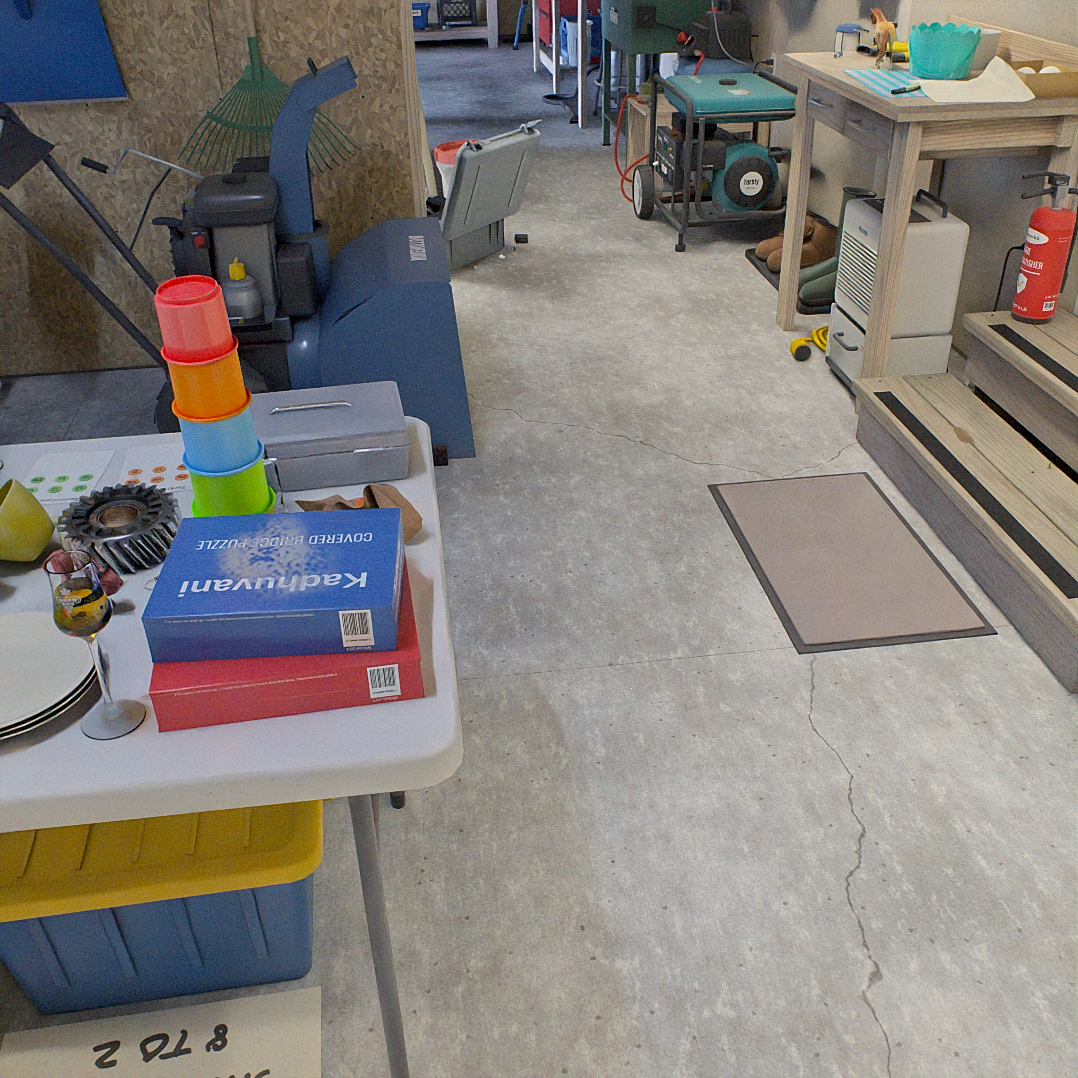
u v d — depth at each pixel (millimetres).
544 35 9256
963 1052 1558
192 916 1551
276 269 3017
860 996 1639
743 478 3013
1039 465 2668
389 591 1081
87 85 3226
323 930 1761
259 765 1026
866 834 1911
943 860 1858
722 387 3531
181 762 1031
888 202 2998
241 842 1537
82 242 3505
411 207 3586
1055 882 1812
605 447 3187
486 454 3164
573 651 2370
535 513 2873
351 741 1052
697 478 3018
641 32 5580
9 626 1179
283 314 3037
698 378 3595
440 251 3070
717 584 2577
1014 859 1856
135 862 1509
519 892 1819
